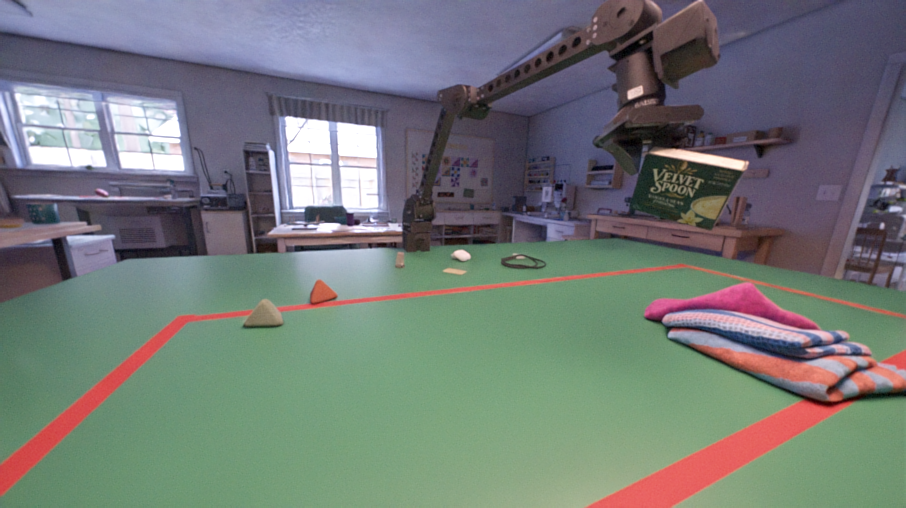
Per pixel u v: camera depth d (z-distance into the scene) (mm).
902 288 3860
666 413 303
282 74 3928
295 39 2969
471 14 2441
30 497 204
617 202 3936
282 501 206
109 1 2456
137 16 2664
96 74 3376
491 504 209
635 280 779
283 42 3042
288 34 2876
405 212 1021
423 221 1063
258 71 3855
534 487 222
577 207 4606
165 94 3620
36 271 1480
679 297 658
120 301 532
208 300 550
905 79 1973
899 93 1984
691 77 3047
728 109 2776
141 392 307
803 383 329
